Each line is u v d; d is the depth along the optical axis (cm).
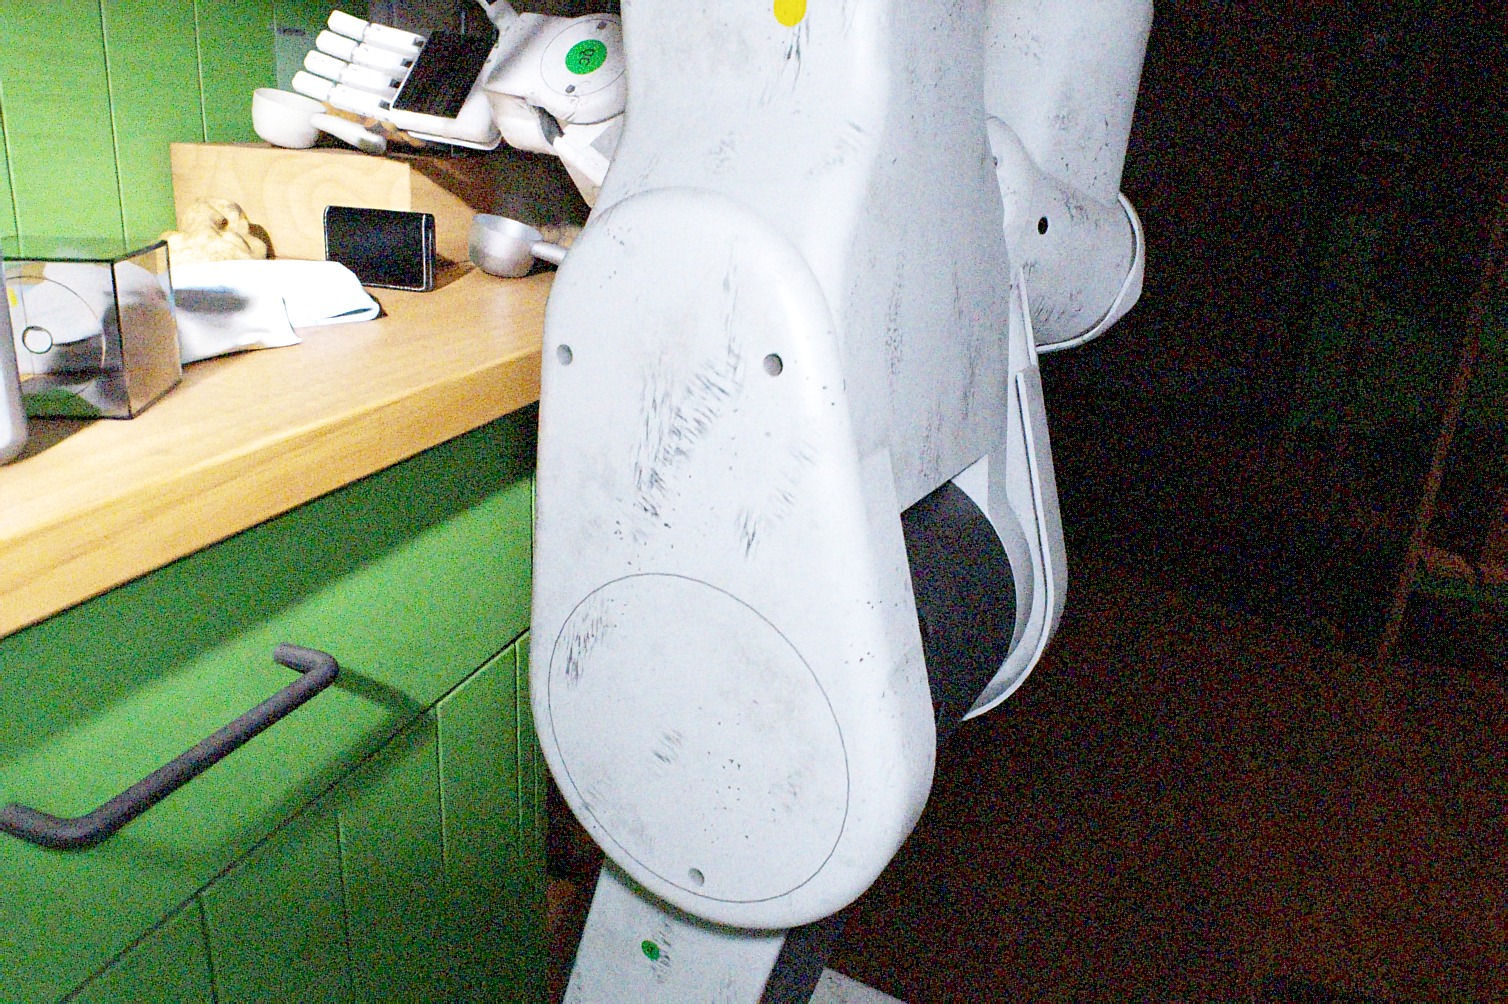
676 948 49.0
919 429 40.1
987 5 50.5
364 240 89.1
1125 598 253.6
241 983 58.1
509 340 73.4
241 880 56.9
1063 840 164.2
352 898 67.0
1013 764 183.5
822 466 32.7
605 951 51.5
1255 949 143.5
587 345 35.8
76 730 45.4
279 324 71.5
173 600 49.5
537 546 39.4
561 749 41.5
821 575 33.5
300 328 73.1
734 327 32.8
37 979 45.2
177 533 45.3
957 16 39.3
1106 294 53.0
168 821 51.2
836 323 33.4
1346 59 397.9
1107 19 48.4
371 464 57.2
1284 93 408.4
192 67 104.9
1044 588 53.0
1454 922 150.4
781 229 33.5
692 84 37.2
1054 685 211.0
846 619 33.6
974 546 45.9
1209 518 312.6
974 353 44.6
